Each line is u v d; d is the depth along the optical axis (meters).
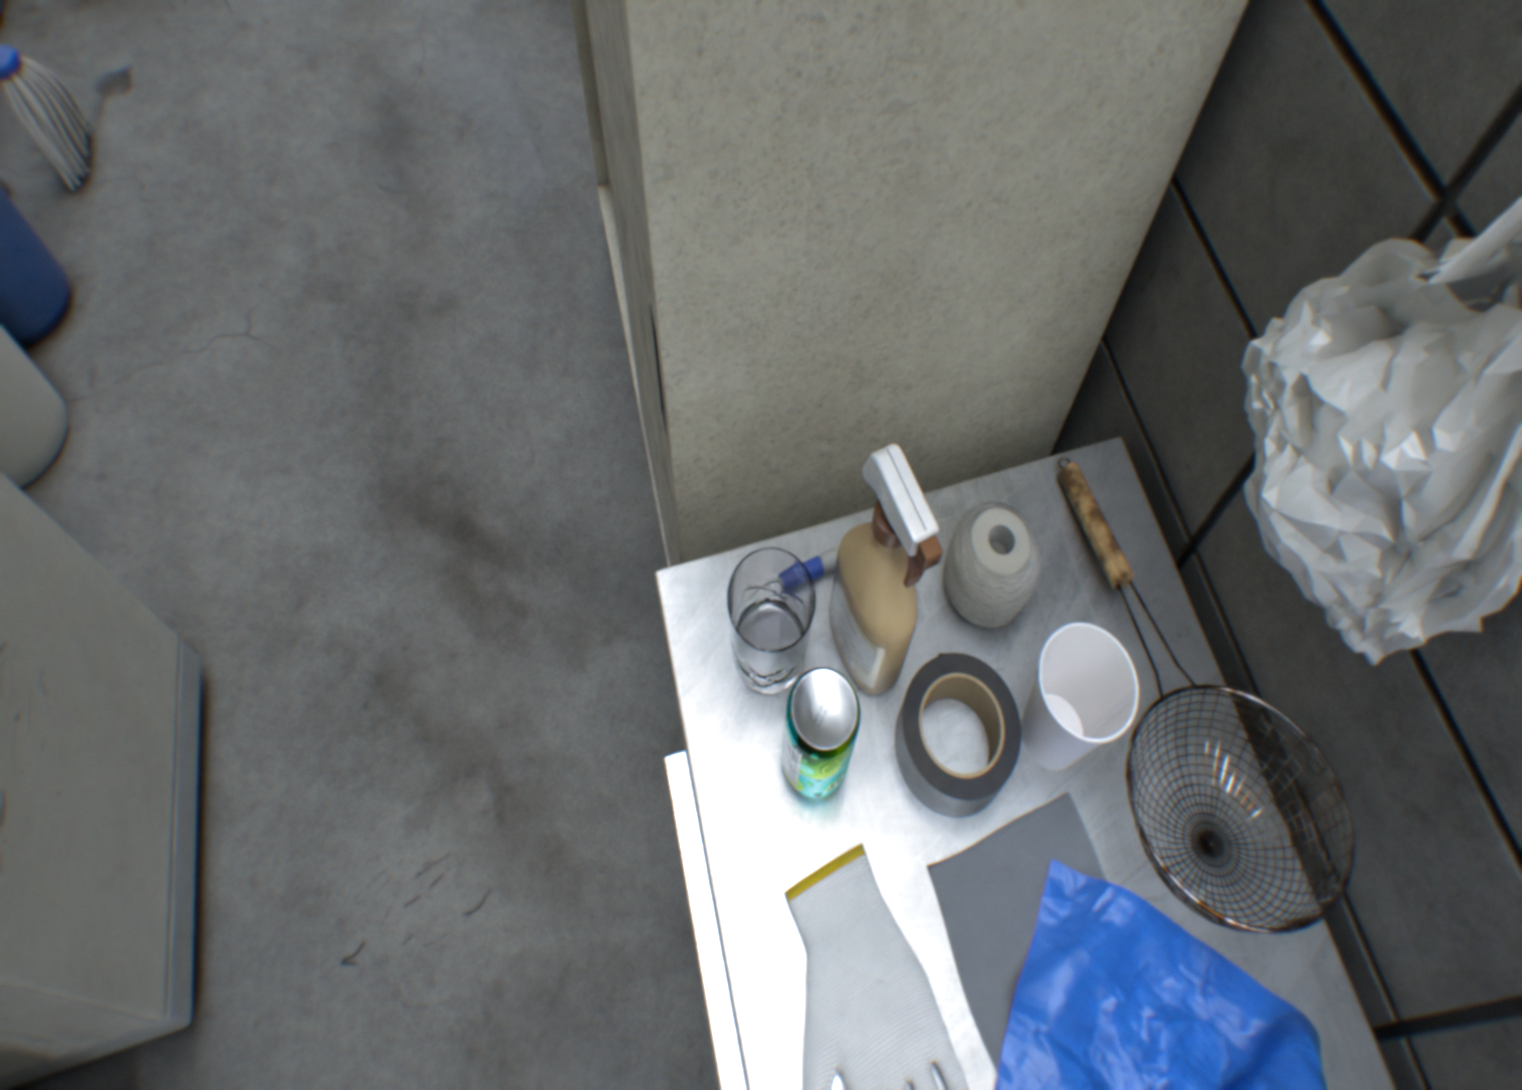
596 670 1.759
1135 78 0.766
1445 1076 0.763
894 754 0.884
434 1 2.478
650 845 1.636
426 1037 1.505
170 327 2.034
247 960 1.540
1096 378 1.115
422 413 1.970
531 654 1.767
